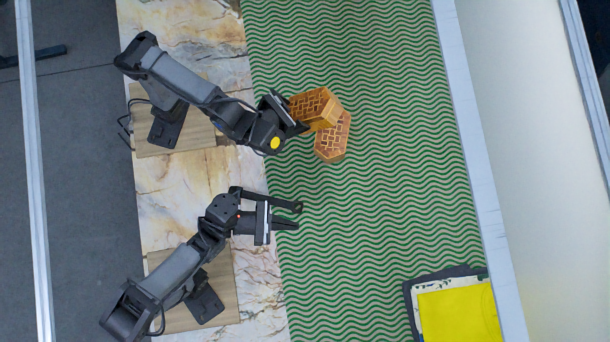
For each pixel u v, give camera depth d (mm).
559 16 1407
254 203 2104
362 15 2234
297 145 2141
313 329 2019
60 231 2812
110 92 2940
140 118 2157
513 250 1968
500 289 1200
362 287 2043
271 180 2118
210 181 2121
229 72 2198
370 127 2151
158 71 1710
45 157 2881
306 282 2049
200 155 2139
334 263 2060
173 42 2223
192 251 1786
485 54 1940
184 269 1754
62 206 2834
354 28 2225
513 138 1814
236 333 2020
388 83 2182
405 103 2167
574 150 1437
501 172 1965
